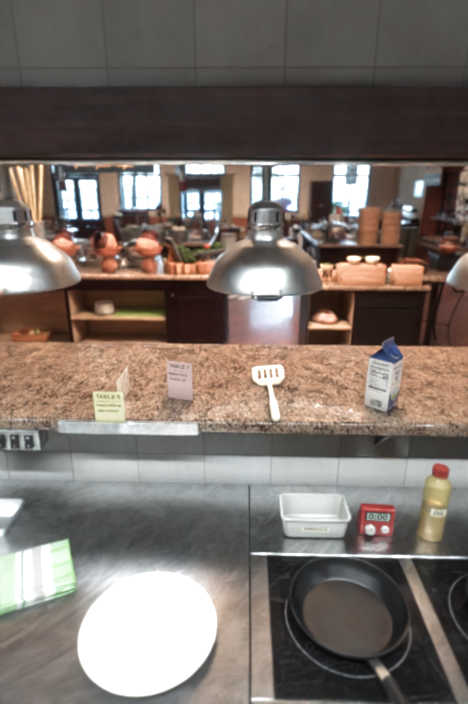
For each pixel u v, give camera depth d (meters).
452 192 11.909
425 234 12.277
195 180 14.776
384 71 1.017
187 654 0.858
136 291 5.244
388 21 0.985
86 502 1.298
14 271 1.155
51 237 5.172
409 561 1.095
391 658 0.867
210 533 1.182
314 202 14.392
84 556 1.106
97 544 1.144
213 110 1.029
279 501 1.207
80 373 1.473
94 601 0.985
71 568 1.048
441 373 1.484
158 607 0.964
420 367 1.533
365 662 0.859
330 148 1.049
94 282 4.730
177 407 1.245
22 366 1.530
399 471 1.357
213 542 1.152
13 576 1.029
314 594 1.000
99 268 5.048
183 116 1.034
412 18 0.982
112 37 1.008
